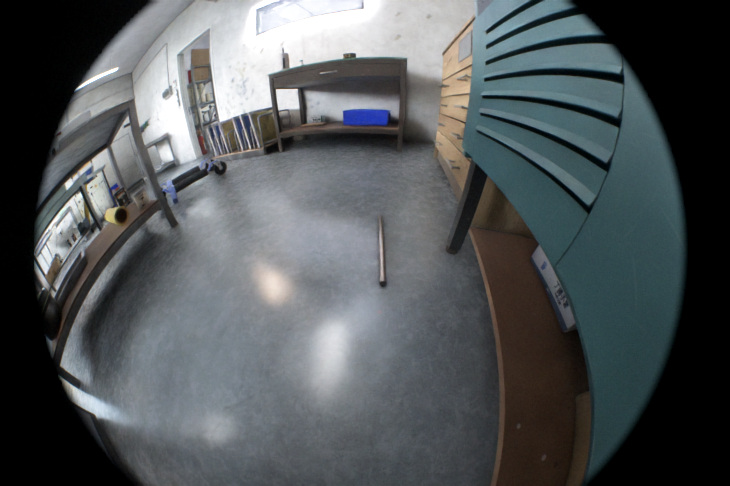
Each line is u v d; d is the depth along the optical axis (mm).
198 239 662
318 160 1303
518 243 440
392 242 620
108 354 194
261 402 275
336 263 557
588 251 69
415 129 1744
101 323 259
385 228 675
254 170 1267
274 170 1208
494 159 224
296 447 215
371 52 1231
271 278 515
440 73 1250
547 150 108
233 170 1360
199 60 1546
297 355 360
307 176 1067
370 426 255
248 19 843
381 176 1033
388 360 354
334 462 198
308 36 1126
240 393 281
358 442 231
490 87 192
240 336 380
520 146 151
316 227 687
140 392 181
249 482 131
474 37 177
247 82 1529
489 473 133
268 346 370
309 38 1146
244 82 1526
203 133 2552
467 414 249
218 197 963
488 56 162
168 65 1013
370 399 295
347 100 1654
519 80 116
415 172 1094
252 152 1592
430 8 717
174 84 1322
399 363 348
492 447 179
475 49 195
